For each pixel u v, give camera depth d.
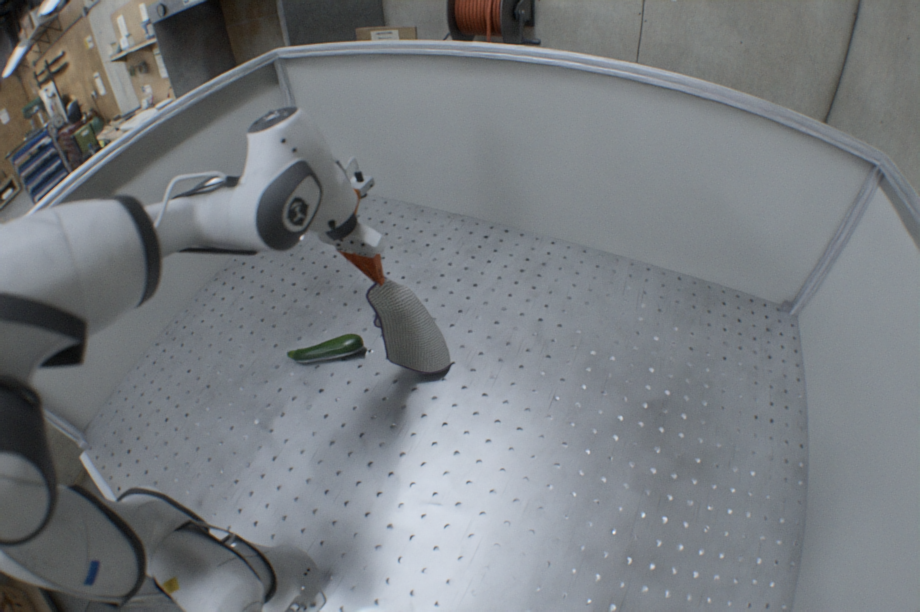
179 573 0.281
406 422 0.825
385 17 1.590
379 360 0.939
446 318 1.021
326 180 0.484
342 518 0.674
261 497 0.694
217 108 0.994
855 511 0.403
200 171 1.016
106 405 0.819
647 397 0.828
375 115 1.167
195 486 0.694
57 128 3.179
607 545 0.612
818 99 1.049
